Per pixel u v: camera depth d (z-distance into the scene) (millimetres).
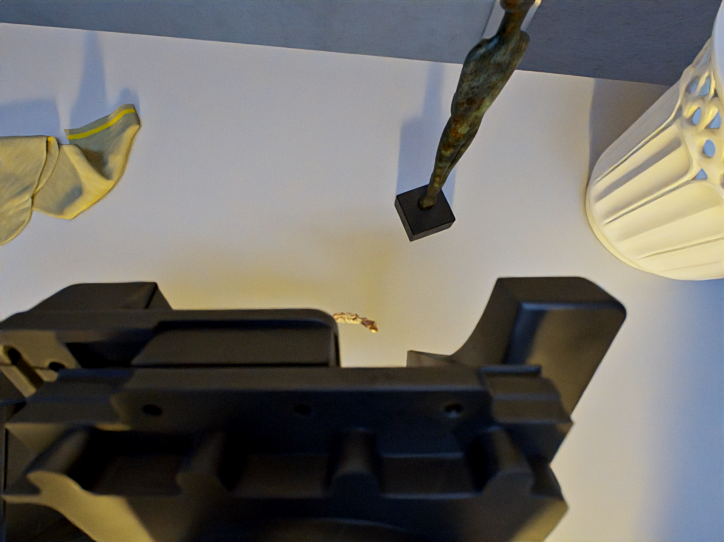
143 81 384
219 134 364
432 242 329
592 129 358
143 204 345
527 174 346
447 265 323
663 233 252
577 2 536
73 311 51
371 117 366
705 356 298
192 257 330
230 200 344
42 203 344
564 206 336
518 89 372
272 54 390
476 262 323
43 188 349
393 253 327
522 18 127
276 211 340
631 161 260
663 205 239
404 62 384
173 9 526
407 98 371
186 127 367
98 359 53
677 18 539
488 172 347
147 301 60
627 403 289
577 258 322
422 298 315
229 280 323
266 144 360
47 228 340
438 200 315
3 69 392
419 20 493
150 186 350
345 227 335
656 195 242
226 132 365
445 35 511
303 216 338
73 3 536
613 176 282
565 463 279
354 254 327
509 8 124
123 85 383
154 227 338
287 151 357
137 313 50
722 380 292
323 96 374
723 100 169
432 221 310
